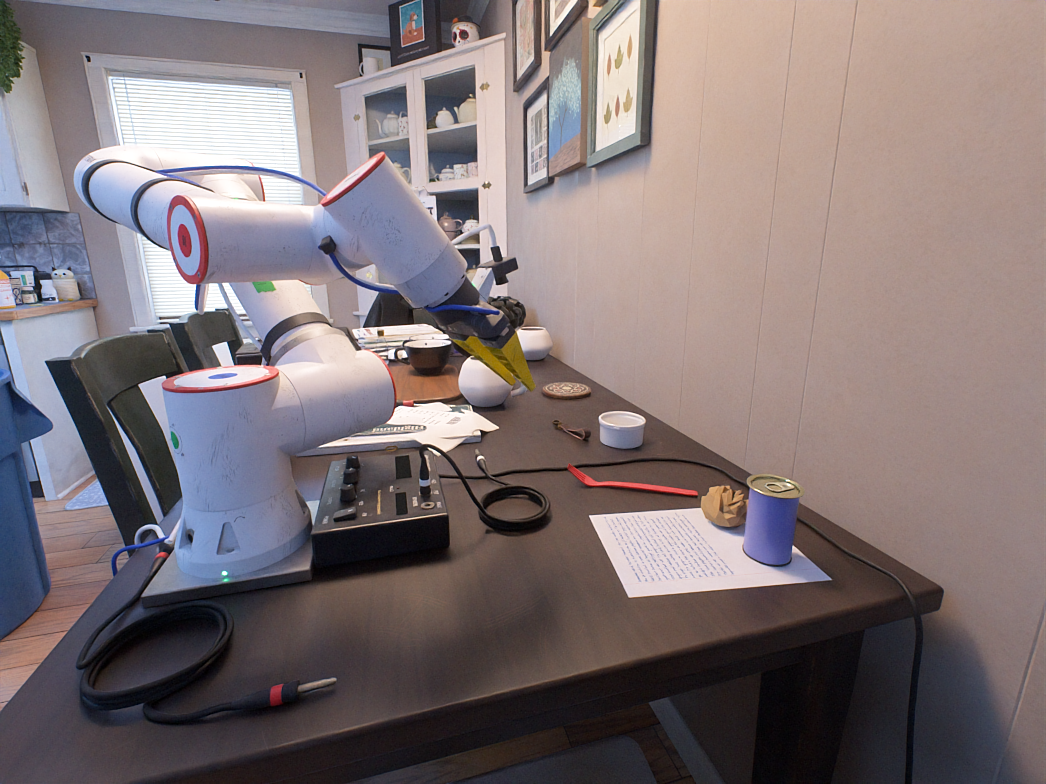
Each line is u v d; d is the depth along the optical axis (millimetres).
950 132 512
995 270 483
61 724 382
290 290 689
